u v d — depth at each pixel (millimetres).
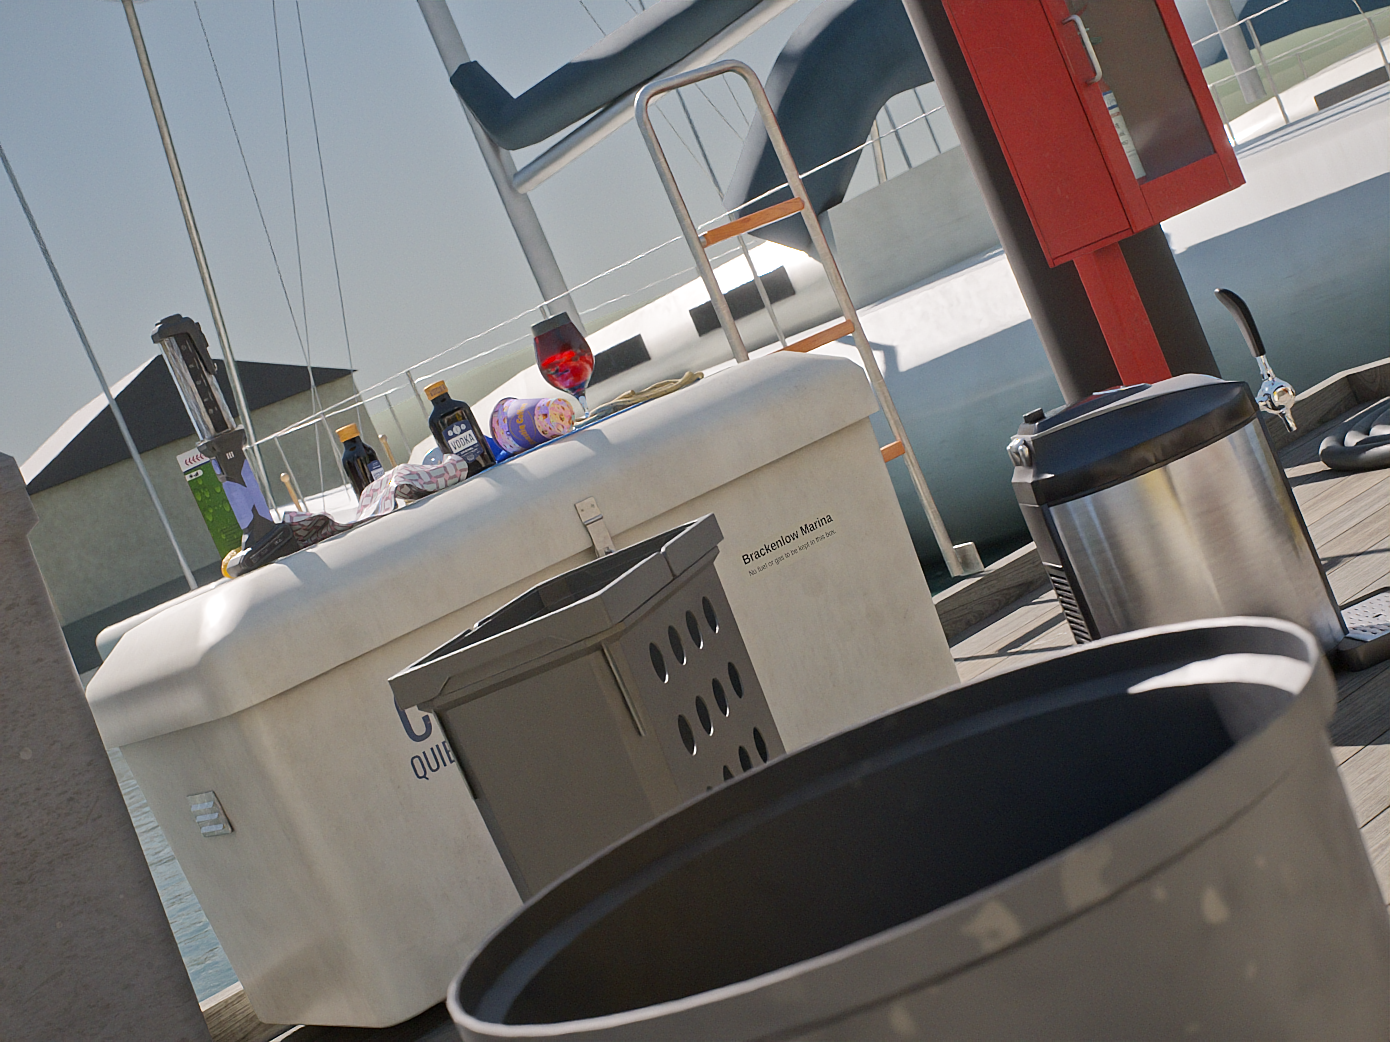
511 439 3085
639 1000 872
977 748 915
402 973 2674
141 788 2990
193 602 2774
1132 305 4272
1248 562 2501
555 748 1832
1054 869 608
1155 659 866
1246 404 2547
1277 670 789
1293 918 656
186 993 2560
